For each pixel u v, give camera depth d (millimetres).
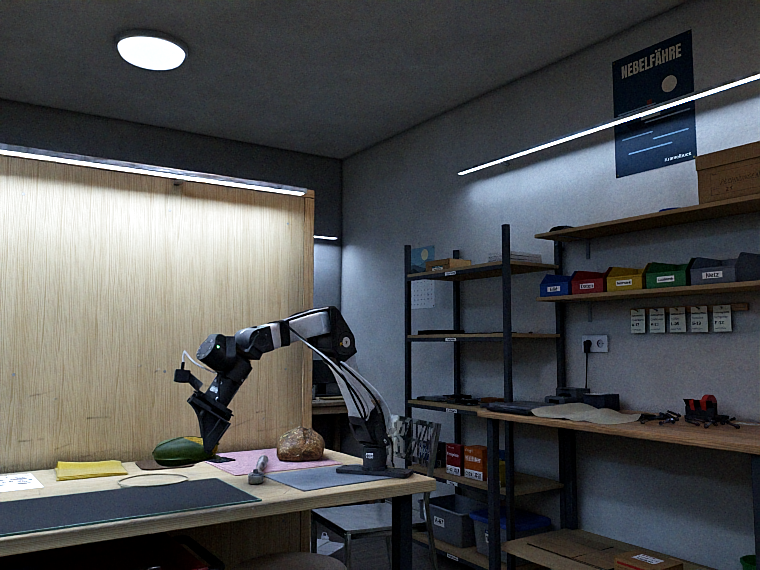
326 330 1631
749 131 2716
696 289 2608
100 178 1957
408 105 4285
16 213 1828
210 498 1457
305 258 2308
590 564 2709
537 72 3729
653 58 3109
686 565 2692
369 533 2632
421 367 4481
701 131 2891
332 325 1620
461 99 4178
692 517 2831
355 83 3925
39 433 1817
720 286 2528
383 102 4233
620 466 3141
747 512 2642
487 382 3934
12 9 3064
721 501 2731
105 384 1920
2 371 1780
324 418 5265
